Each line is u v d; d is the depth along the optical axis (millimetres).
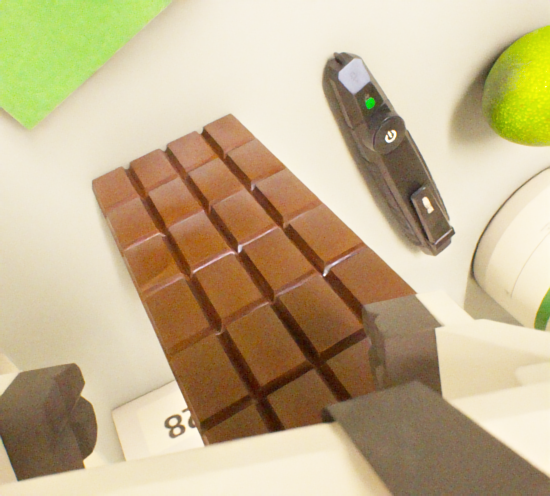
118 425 312
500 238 370
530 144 273
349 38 245
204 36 215
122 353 297
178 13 205
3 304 246
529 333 75
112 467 52
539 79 250
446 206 349
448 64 279
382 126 253
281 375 139
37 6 153
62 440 92
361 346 139
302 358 141
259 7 218
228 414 138
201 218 192
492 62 292
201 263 177
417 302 94
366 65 242
